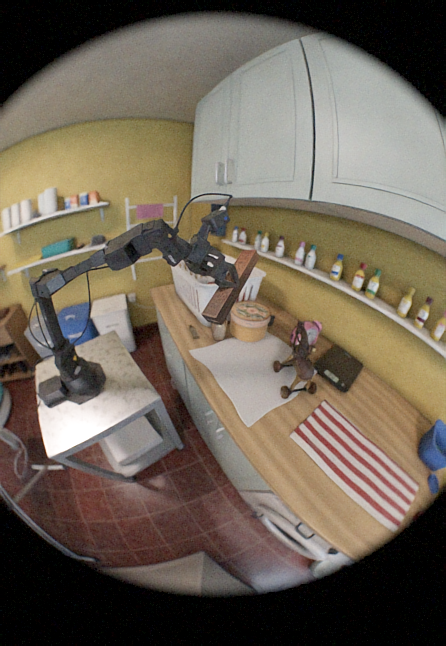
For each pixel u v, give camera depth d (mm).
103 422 379
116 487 558
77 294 1422
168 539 297
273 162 389
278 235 828
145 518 410
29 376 1015
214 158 617
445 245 112
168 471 756
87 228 1213
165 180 1372
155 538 284
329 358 570
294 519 193
